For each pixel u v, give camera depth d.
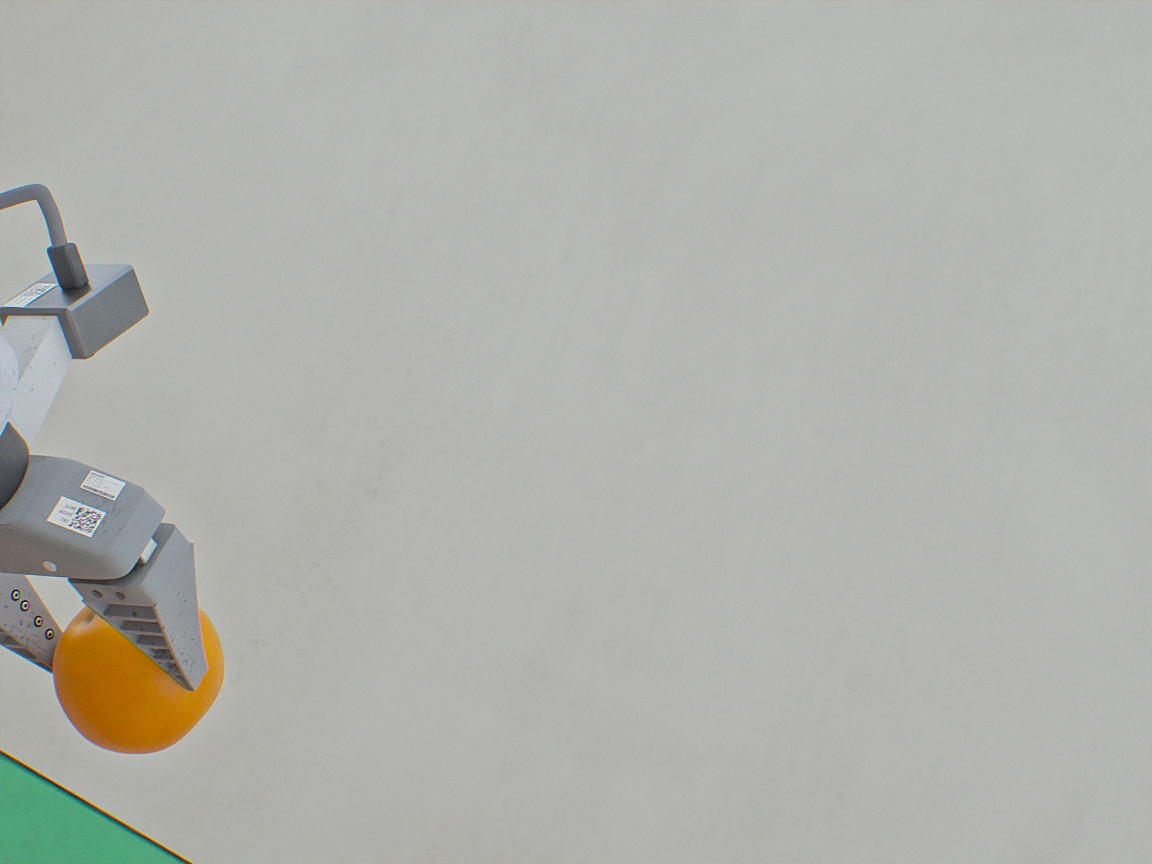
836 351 2.279
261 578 2.404
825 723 2.167
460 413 2.390
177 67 2.644
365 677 2.331
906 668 2.159
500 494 2.347
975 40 2.337
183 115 2.620
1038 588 2.143
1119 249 2.220
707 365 2.319
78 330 1.340
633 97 2.442
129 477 2.493
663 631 2.246
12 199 1.343
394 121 2.527
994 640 2.141
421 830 2.261
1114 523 2.139
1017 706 2.115
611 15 2.482
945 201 2.292
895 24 2.371
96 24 2.700
